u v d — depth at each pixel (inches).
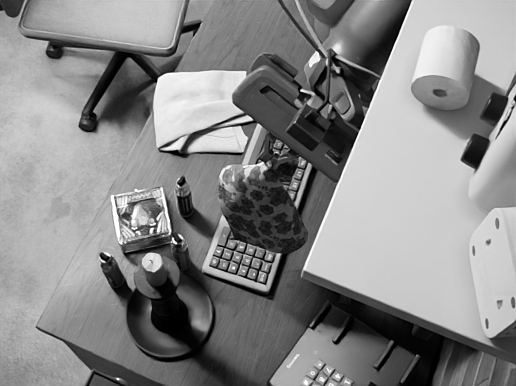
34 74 95.12
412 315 24.30
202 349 52.51
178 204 54.68
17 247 85.42
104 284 54.16
